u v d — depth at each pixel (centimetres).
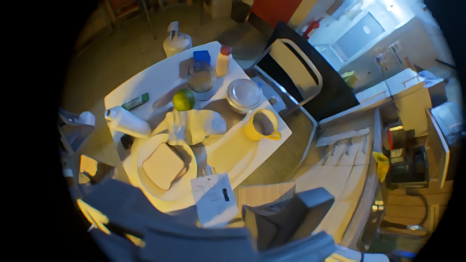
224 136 34.1
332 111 124.2
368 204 30.6
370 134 66.5
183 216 5.3
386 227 30.6
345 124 111.2
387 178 44.1
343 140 91.5
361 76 194.2
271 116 32.9
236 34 153.0
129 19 67.9
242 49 146.4
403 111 55.9
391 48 100.7
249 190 30.9
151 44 92.6
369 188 35.0
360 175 48.6
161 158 22.6
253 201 30.2
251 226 8.0
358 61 180.6
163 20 107.3
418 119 43.9
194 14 135.2
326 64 89.0
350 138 85.0
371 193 33.3
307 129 147.9
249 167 34.3
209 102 35.1
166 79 30.7
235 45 144.0
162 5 100.8
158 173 21.1
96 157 39.1
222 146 33.0
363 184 42.3
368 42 202.4
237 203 90.4
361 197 34.9
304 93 63.3
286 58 60.2
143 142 23.2
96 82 47.4
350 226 27.3
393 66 121.5
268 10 134.7
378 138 52.8
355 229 24.5
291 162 124.2
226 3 132.3
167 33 105.9
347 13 136.0
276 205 31.4
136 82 25.3
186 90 26.8
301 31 143.4
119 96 21.3
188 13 131.0
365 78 188.6
